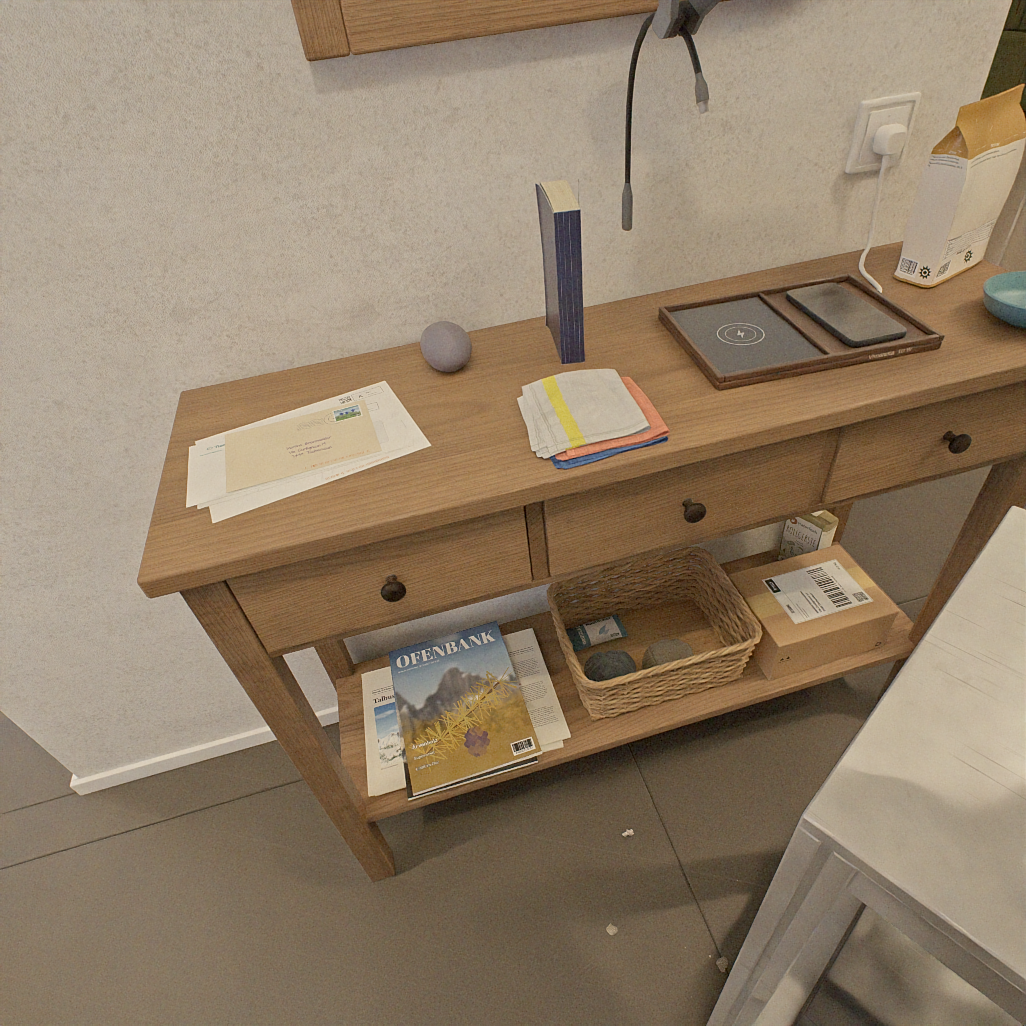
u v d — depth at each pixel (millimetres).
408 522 627
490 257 853
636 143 812
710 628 1216
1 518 903
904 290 867
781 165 879
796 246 963
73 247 724
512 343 856
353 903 1117
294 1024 998
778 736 1269
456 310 887
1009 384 732
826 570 1174
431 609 742
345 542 622
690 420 694
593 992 994
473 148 767
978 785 424
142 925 1121
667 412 708
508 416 730
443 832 1191
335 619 706
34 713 1149
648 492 710
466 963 1037
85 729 1208
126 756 1286
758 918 551
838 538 1354
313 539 610
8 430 830
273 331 840
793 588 1151
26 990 1065
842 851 410
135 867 1194
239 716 1300
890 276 901
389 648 1290
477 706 1121
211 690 1231
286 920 1106
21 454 854
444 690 1151
